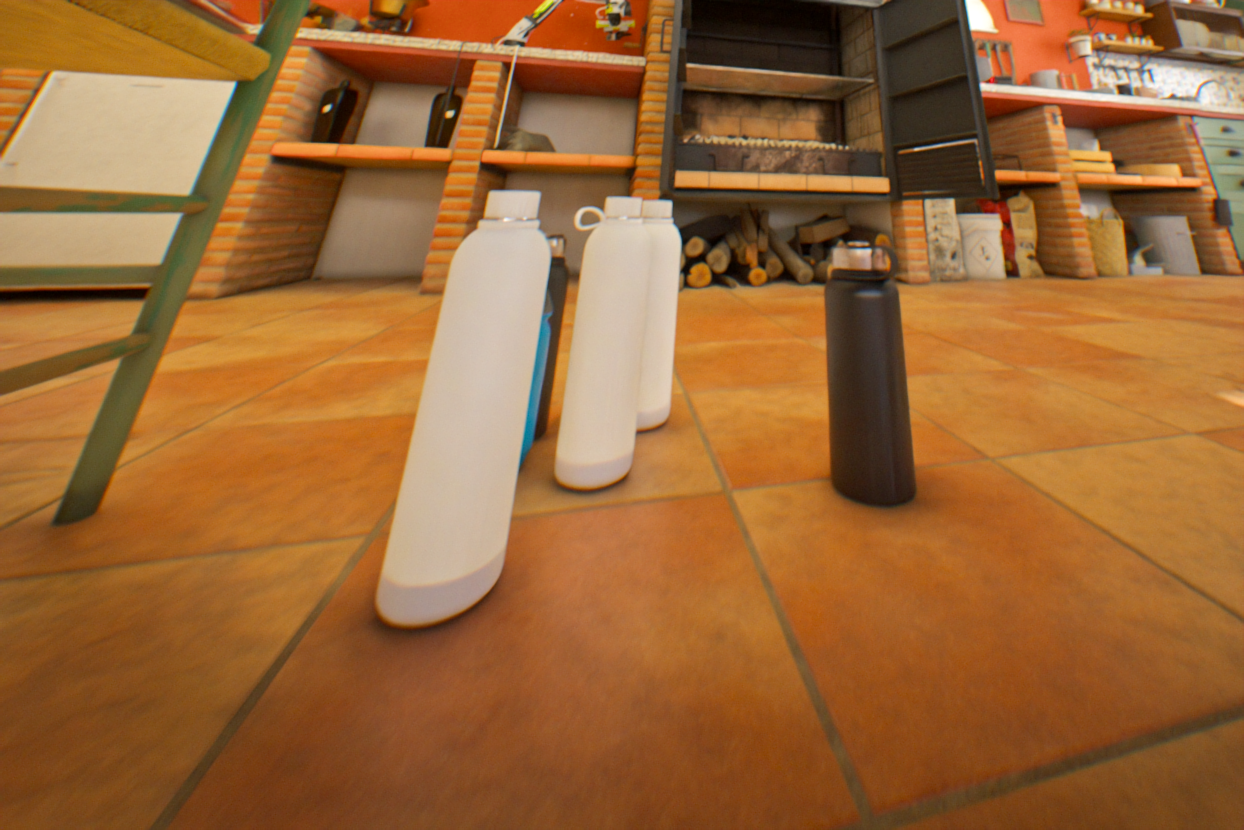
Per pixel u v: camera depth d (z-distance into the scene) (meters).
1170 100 2.940
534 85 2.502
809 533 0.455
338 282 2.035
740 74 2.461
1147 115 3.042
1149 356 1.063
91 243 1.581
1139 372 0.951
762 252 2.221
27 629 0.341
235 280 1.695
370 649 0.329
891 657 0.328
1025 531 0.462
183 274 0.541
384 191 2.311
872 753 0.269
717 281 2.204
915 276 2.174
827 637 0.343
